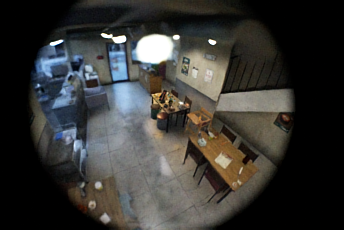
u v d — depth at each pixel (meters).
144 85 5.702
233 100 2.471
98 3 0.617
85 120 3.732
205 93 3.139
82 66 4.600
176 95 3.861
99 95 3.810
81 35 4.604
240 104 2.337
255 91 2.005
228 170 1.764
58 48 4.352
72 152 1.764
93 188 1.463
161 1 0.300
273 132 2.490
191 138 2.343
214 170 1.661
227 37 0.818
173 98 3.725
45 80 4.287
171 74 6.343
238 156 1.984
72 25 2.471
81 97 4.042
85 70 5.096
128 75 6.524
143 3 0.687
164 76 6.974
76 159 2.012
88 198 1.339
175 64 5.773
